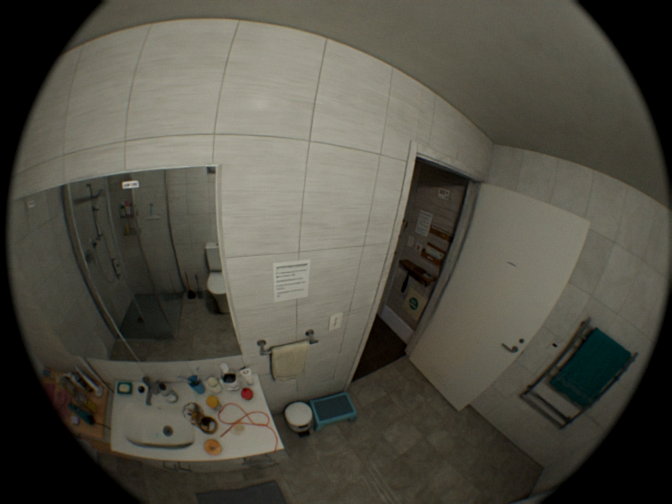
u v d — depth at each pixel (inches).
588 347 17.08
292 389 43.88
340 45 18.86
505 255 43.13
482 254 49.97
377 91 24.31
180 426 18.74
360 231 32.99
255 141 20.13
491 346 44.06
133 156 13.02
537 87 12.48
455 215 63.85
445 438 38.97
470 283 53.57
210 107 15.88
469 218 55.18
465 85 22.07
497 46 10.09
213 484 16.30
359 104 24.05
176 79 12.22
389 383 64.77
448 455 32.06
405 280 84.26
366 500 20.50
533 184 37.83
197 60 12.38
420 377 67.24
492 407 41.77
